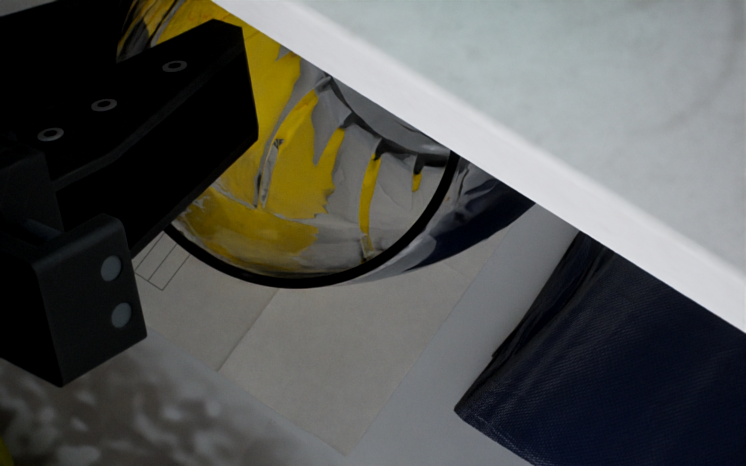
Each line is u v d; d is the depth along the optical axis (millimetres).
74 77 436
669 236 309
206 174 403
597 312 708
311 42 335
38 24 434
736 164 313
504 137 317
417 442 731
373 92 336
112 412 739
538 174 320
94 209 395
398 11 326
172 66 400
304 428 734
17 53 422
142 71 401
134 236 382
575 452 677
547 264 759
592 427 678
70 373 340
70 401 741
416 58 322
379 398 738
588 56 321
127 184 403
